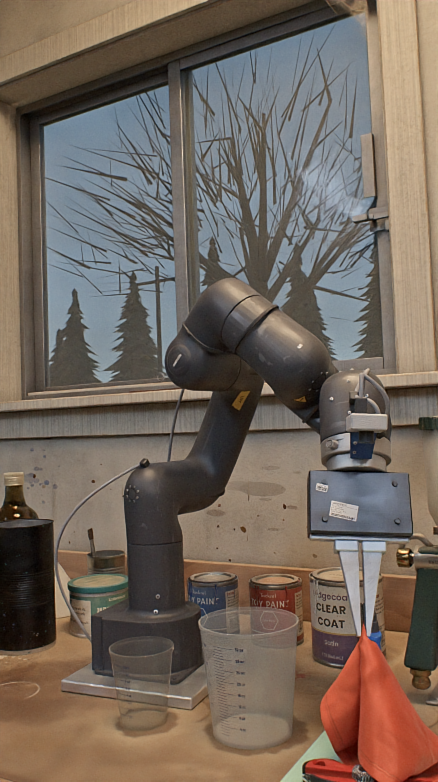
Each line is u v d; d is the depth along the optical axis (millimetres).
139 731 780
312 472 732
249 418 1007
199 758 711
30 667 1008
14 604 1070
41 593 1087
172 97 1503
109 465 1439
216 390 943
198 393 1283
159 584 929
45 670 993
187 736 763
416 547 835
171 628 908
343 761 683
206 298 871
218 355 899
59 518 1503
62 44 1525
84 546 1465
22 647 1067
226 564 1273
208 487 1009
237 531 1284
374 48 1279
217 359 898
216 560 1304
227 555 1293
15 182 1720
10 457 1582
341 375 766
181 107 1492
